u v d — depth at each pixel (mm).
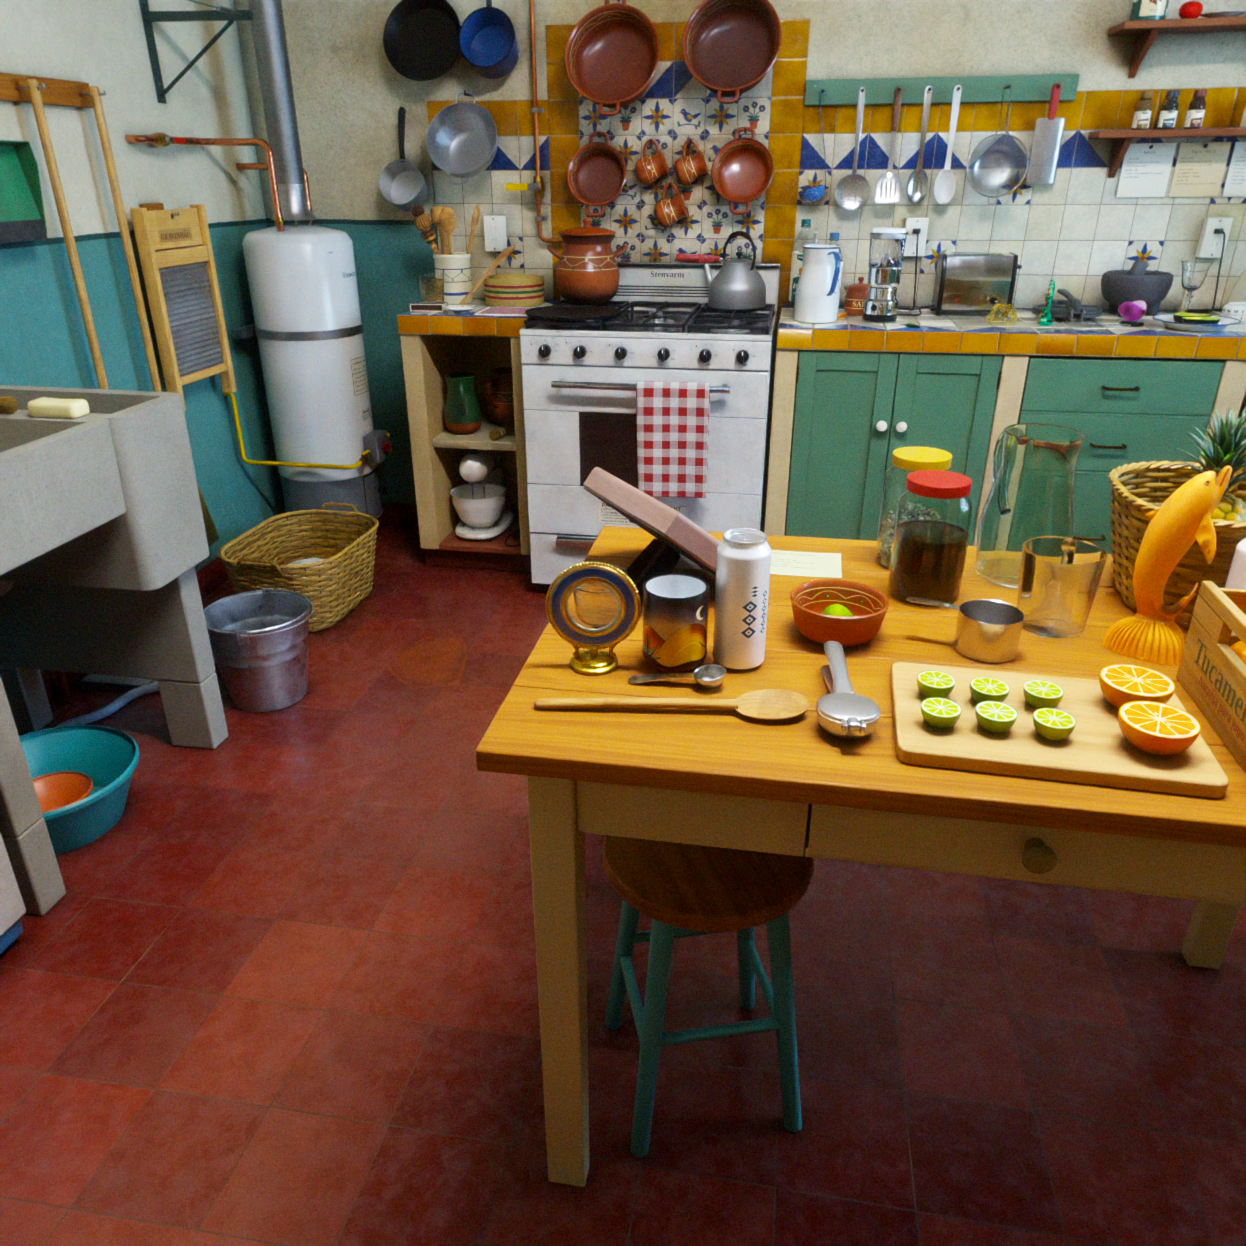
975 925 1900
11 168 2377
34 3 2480
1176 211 3084
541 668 1239
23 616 2398
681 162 3200
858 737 1071
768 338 2857
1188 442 2867
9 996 1746
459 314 3181
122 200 2729
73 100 2604
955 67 3027
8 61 2411
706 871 1347
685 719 1124
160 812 2237
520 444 3315
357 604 3282
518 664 2896
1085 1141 1485
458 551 3568
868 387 2962
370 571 3325
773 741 1081
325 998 1737
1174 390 2815
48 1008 1721
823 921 1909
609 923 1905
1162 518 1202
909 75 3055
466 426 3408
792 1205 1393
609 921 1910
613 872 1347
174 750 2473
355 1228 1364
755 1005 1719
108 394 2168
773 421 3046
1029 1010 1711
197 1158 1461
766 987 1523
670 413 2927
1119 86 2977
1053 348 2812
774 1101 1545
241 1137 1492
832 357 2937
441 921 1910
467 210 3447
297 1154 1465
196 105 3142
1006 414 2920
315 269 3240
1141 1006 1720
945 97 3046
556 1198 1402
